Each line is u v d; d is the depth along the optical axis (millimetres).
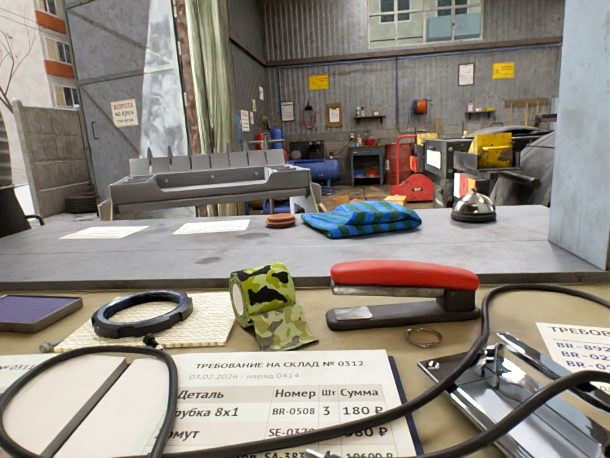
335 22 8667
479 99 8683
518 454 206
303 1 8646
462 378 283
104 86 5850
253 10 8165
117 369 319
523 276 459
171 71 5251
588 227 515
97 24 5630
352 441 226
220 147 4820
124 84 5668
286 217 831
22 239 867
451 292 380
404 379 299
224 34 4796
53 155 7503
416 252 606
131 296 454
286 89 9094
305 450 221
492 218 773
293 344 357
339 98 9007
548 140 2466
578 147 532
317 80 8965
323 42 8777
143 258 663
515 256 560
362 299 447
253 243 717
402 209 759
